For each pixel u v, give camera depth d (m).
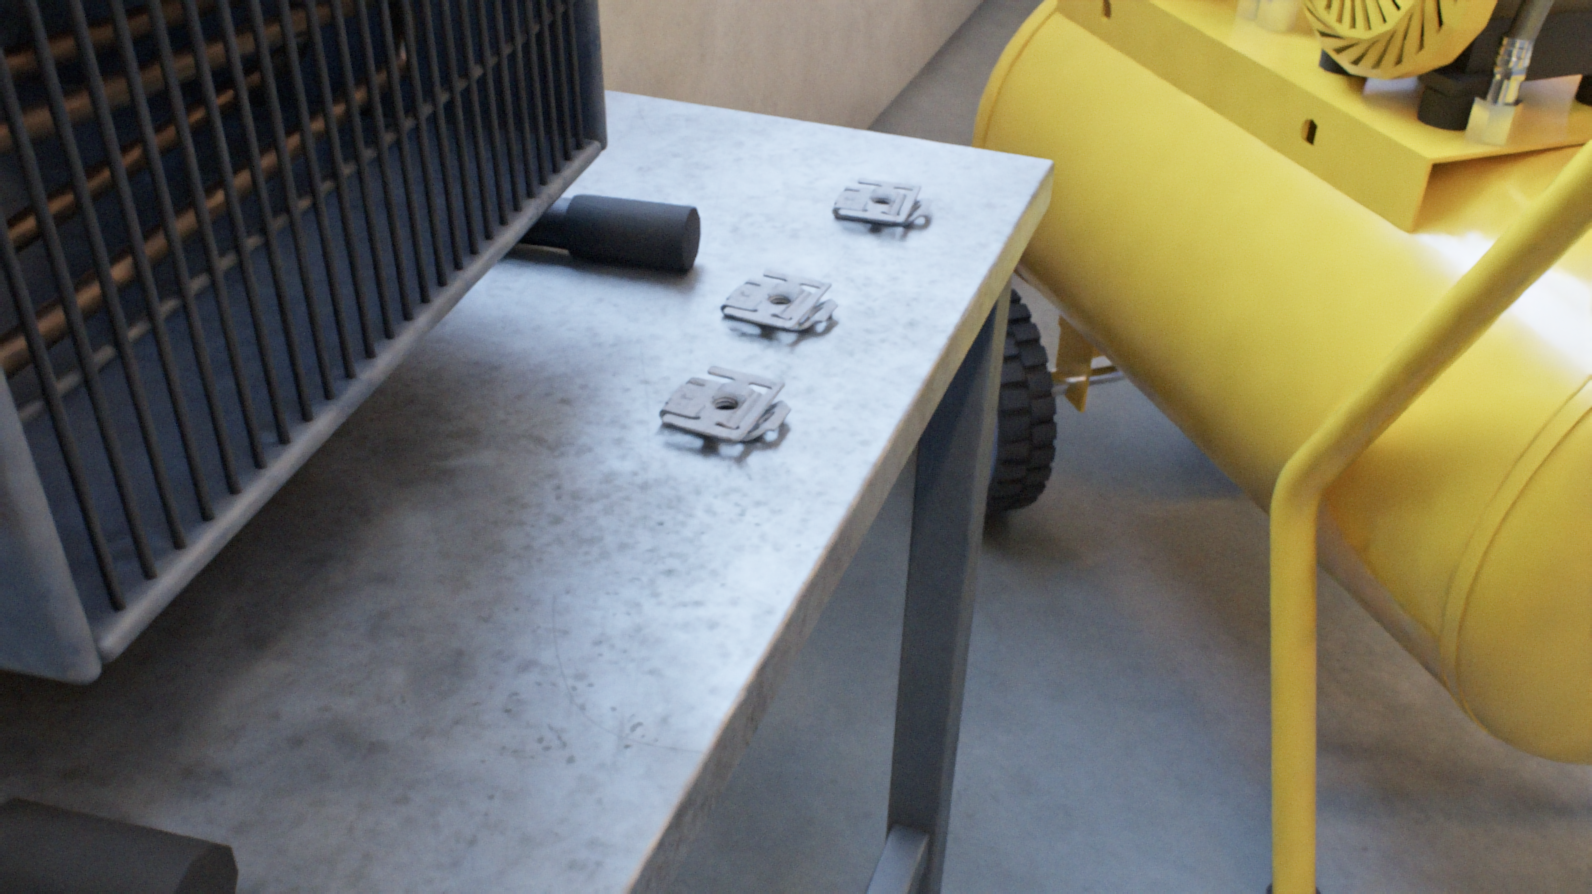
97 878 0.255
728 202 0.543
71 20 0.235
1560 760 0.782
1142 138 0.973
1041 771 1.015
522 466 0.397
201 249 0.392
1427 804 0.997
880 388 0.435
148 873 0.254
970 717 1.058
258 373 0.338
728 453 0.404
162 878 0.254
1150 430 1.383
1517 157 0.791
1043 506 1.277
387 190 0.340
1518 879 0.945
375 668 0.329
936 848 0.761
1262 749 1.037
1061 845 0.961
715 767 0.316
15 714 0.315
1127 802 0.993
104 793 0.297
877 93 2.018
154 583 0.274
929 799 0.742
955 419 0.619
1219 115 0.930
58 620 0.249
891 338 0.460
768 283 0.480
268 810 0.294
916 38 2.150
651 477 0.394
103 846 0.258
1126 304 0.980
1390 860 0.956
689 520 0.378
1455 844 0.968
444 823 0.292
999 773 1.013
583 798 0.298
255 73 0.416
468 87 0.374
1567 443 0.674
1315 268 0.823
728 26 1.465
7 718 0.314
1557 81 0.867
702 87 1.436
